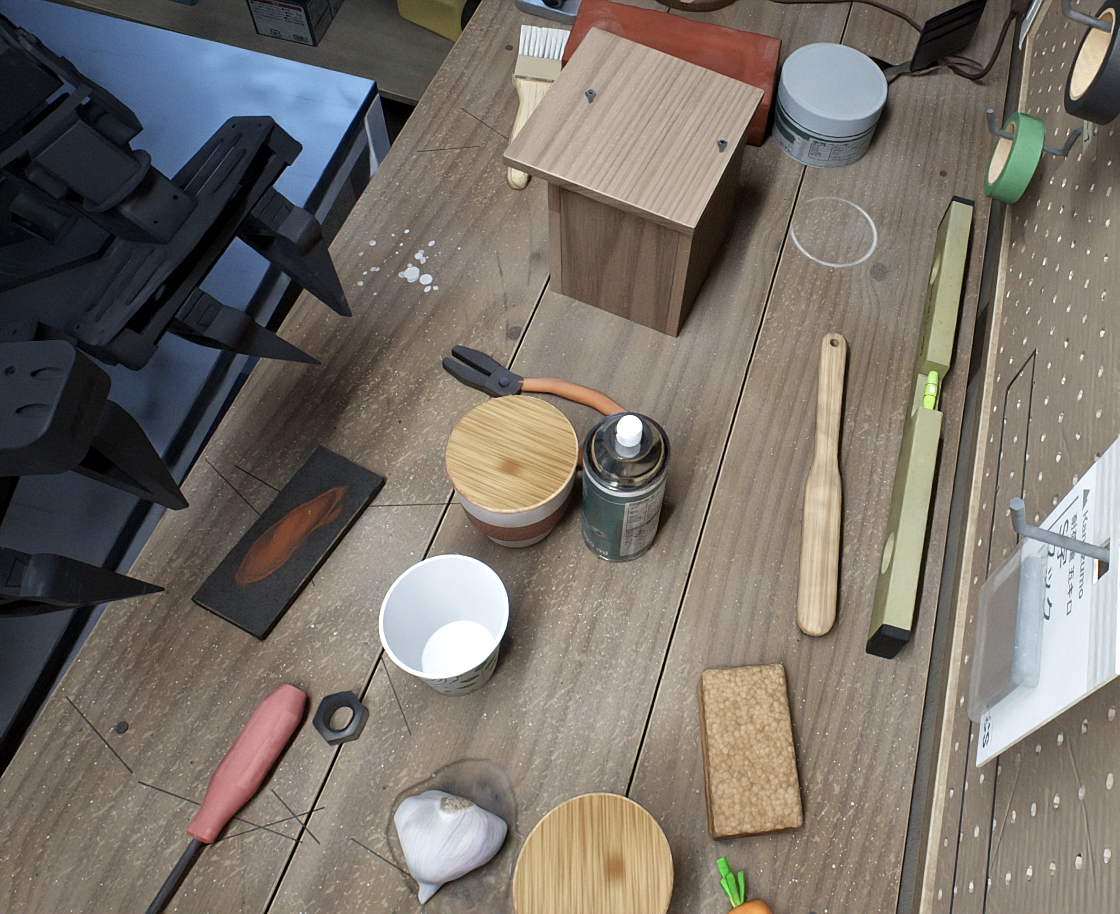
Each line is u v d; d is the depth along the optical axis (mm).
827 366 886
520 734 721
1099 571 441
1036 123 691
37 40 459
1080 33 760
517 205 972
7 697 704
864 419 909
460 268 923
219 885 644
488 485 701
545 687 741
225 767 656
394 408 839
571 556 797
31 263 875
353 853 666
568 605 776
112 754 672
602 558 797
